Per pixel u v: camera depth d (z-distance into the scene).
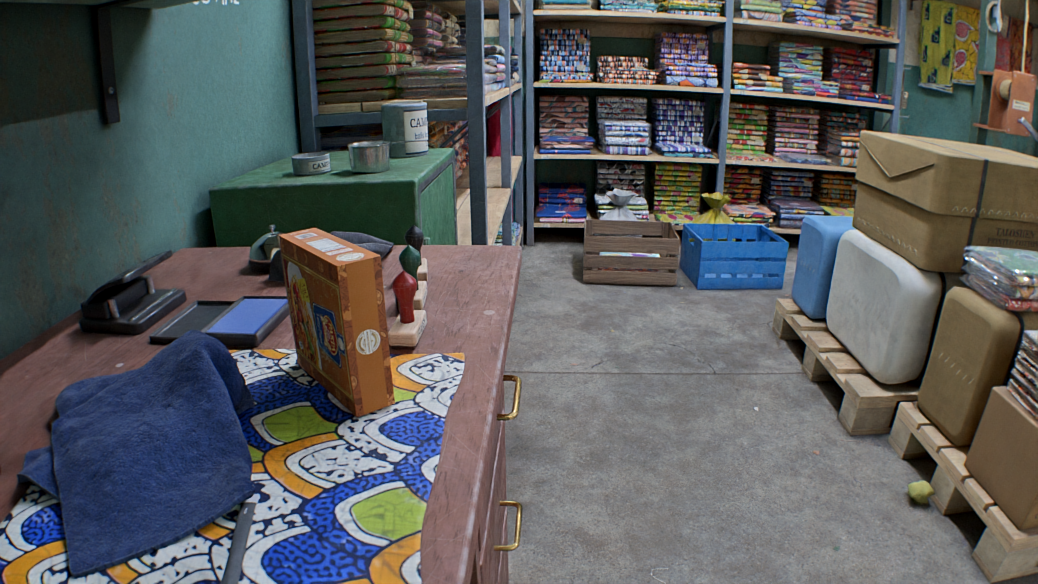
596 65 3.559
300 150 1.479
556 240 3.646
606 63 3.333
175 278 0.804
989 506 1.124
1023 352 1.101
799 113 3.358
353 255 0.445
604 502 1.458
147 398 0.422
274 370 0.546
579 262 3.245
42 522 0.325
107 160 0.752
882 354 1.623
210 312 0.674
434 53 2.004
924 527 1.261
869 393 1.624
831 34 3.008
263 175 1.091
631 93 3.613
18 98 0.561
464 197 2.250
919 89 3.424
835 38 3.227
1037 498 0.976
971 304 1.284
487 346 0.596
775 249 2.769
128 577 0.294
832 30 2.922
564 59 3.341
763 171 3.682
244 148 1.182
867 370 1.729
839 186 3.506
